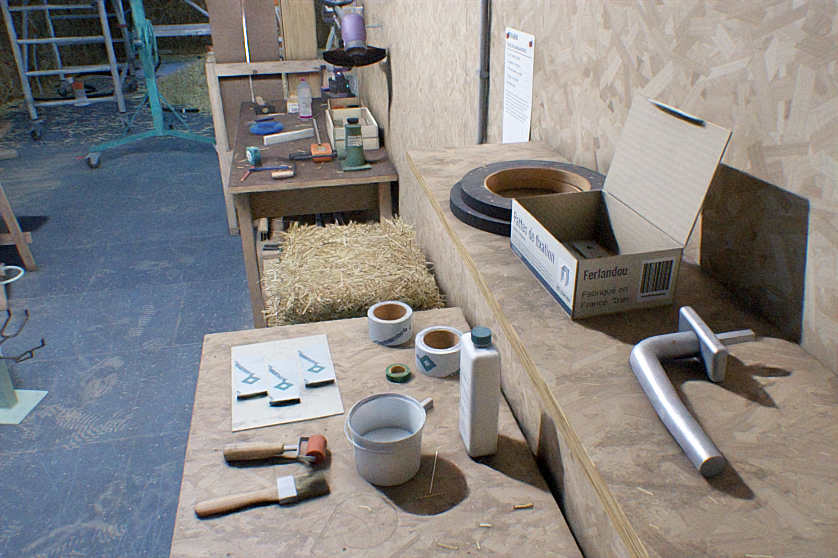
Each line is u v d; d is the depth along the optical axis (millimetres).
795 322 566
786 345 562
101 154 5599
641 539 389
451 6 1590
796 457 446
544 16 1038
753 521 400
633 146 682
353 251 1965
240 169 2724
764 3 566
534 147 1054
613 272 590
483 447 1237
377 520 1124
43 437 2522
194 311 3324
